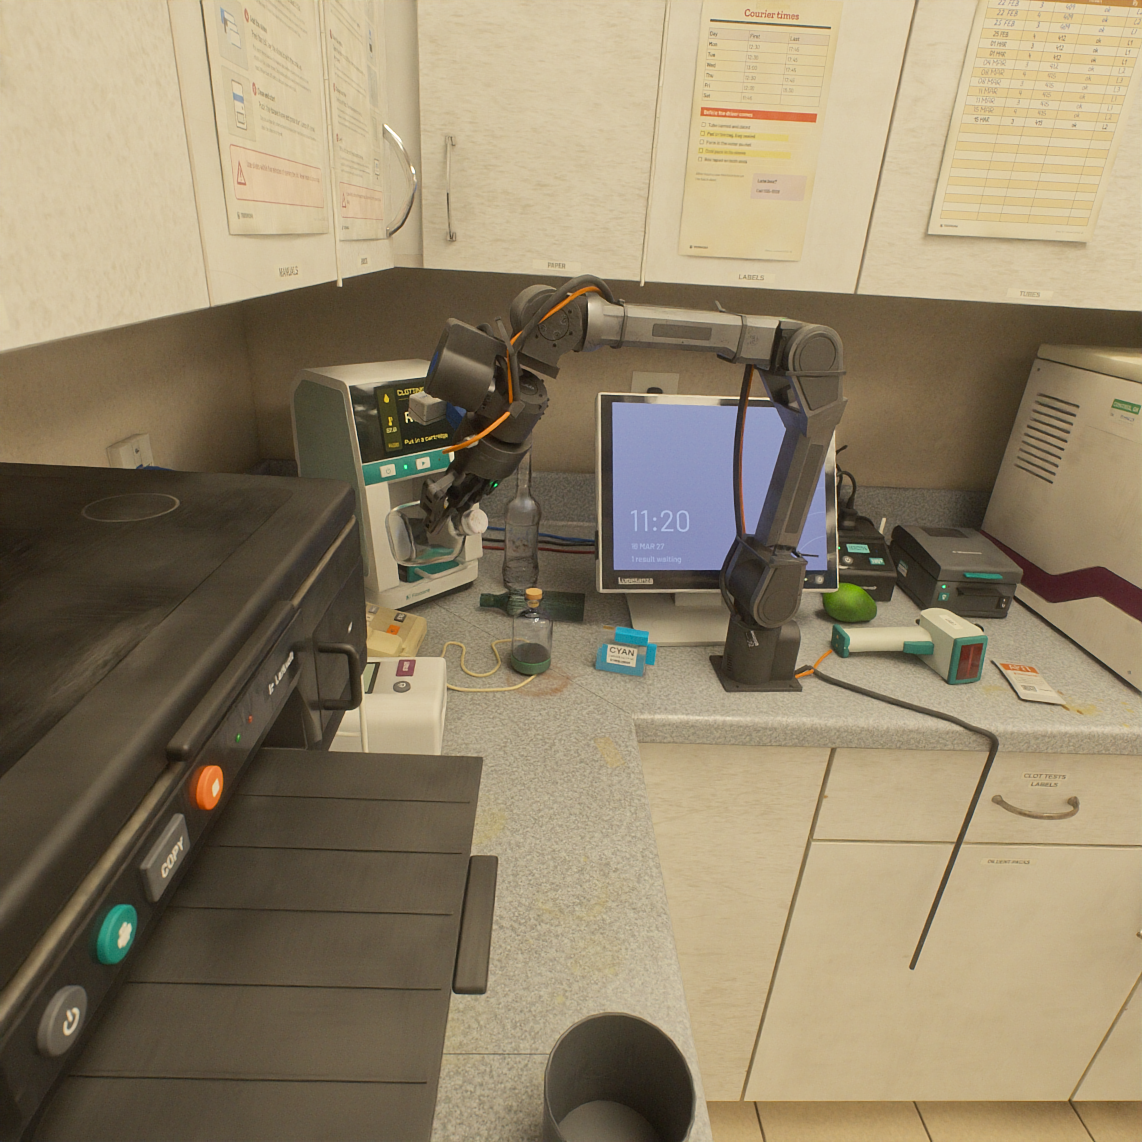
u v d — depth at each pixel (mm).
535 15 815
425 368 1021
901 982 1100
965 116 868
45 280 263
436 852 350
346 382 907
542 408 712
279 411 1312
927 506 1408
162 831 258
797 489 815
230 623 324
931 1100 1232
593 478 1363
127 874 237
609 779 746
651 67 840
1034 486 1160
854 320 1278
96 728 252
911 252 932
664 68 841
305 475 1037
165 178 344
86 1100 244
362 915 316
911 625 1098
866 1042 1160
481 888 333
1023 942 1071
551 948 565
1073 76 855
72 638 304
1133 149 891
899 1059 1181
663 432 991
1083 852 998
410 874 338
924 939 1013
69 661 288
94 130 288
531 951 562
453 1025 506
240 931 306
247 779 389
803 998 1109
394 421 959
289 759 406
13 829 209
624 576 975
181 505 452
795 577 844
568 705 860
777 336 740
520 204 895
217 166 398
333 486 503
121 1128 237
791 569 837
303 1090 251
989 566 1103
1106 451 1017
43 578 352
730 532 997
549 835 671
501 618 1044
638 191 893
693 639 1003
